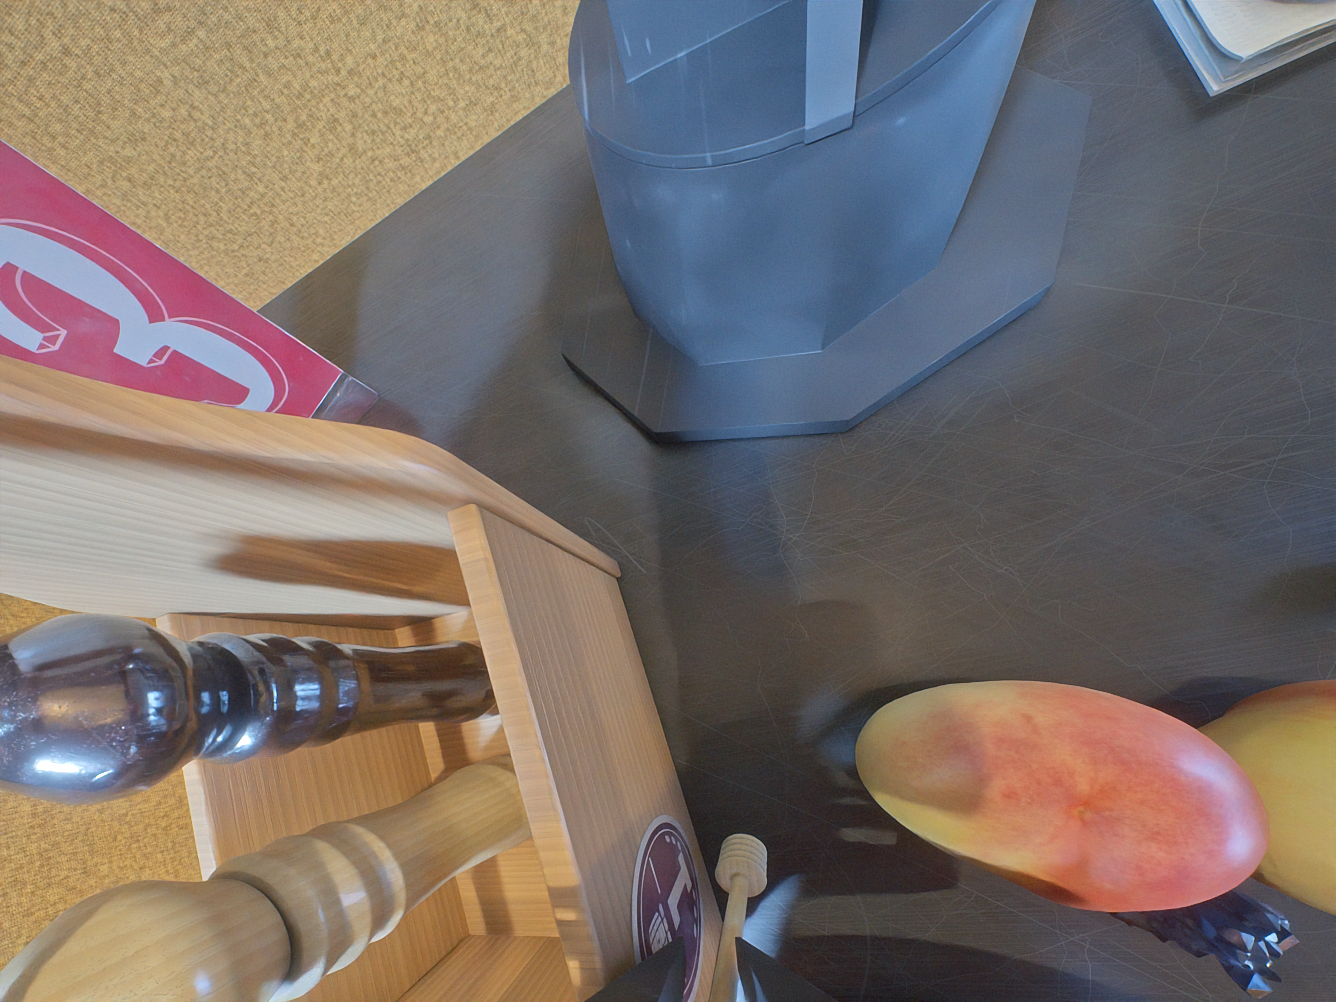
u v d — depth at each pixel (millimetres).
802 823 172
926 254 142
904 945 160
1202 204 136
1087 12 146
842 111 93
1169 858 81
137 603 128
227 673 95
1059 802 90
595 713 127
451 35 399
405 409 241
